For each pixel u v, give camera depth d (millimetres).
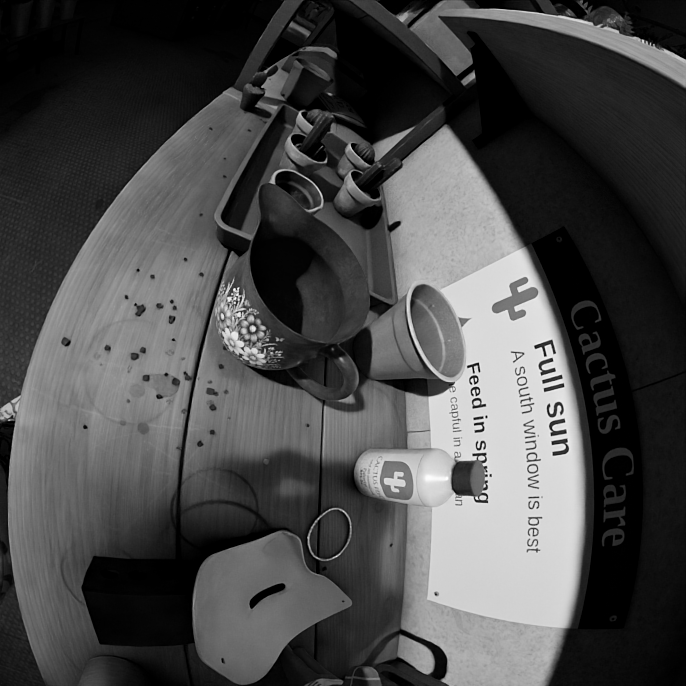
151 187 222
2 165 447
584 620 65
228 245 256
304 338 139
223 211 235
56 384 123
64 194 719
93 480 118
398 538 262
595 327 177
